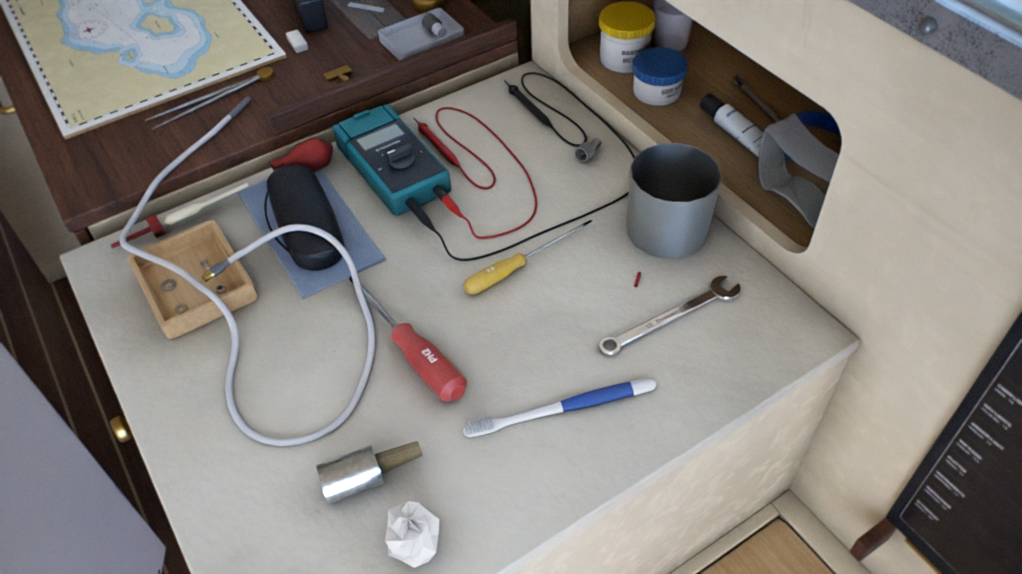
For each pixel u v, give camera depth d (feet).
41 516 3.551
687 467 2.680
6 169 5.864
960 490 2.682
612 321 2.873
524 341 2.829
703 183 3.076
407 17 4.003
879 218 2.494
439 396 2.627
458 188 3.322
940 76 2.086
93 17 4.053
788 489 3.601
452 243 3.131
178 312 2.922
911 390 2.699
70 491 3.814
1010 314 2.245
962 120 2.098
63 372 6.063
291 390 2.729
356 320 2.908
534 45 3.791
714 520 3.257
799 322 2.847
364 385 2.715
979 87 2.006
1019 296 2.196
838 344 2.784
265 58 3.786
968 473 2.618
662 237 2.973
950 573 2.908
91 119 3.538
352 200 3.296
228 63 3.769
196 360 2.817
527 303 2.935
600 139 3.489
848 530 3.360
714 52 3.721
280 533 2.412
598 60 3.707
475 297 2.959
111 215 3.267
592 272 3.019
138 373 2.789
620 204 3.238
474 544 2.375
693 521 3.105
